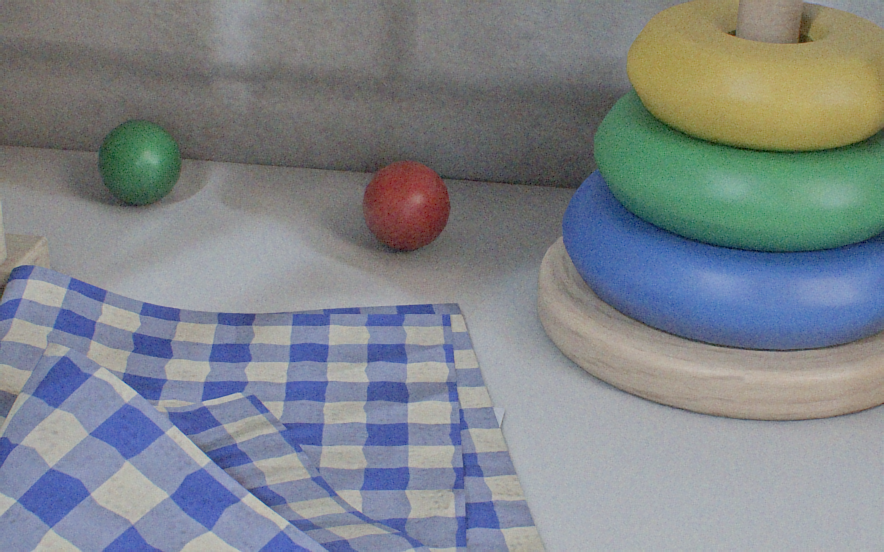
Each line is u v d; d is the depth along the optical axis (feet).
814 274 1.359
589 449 1.338
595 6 1.799
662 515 1.249
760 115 1.332
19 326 1.398
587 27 1.811
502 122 1.877
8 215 1.769
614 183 1.431
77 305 1.463
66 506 1.032
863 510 1.261
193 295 1.593
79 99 1.949
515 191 1.866
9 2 1.907
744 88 1.334
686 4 1.490
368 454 1.301
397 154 1.915
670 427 1.375
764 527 1.237
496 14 1.821
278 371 1.428
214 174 1.895
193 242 1.712
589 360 1.442
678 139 1.397
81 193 1.832
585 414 1.392
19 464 1.060
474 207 1.818
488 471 1.289
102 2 1.889
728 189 1.349
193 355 1.449
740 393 1.369
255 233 1.737
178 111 1.935
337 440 1.320
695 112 1.360
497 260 1.686
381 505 1.228
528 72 1.845
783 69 1.331
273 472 1.257
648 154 1.396
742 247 1.379
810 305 1.355
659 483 1.292
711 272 1.367
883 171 1.371
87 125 1.963
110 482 1.052
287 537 1.065
